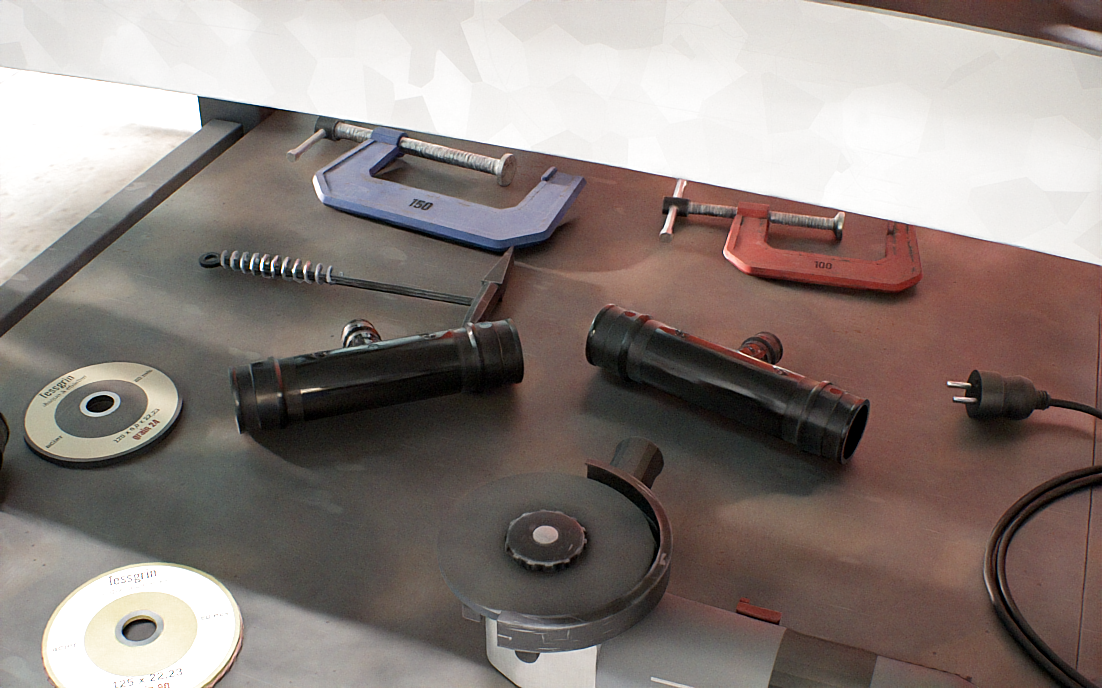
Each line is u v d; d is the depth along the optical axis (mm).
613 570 716
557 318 1087
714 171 334
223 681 774
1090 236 304
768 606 826
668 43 319
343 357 956
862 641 801
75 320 1085
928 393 1006
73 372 1015
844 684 692
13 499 903
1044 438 961
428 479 925
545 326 1078
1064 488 905
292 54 361
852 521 889
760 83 316
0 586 833
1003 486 917
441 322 1082
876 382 1017
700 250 1175
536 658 733
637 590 694
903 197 318
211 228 1207
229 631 798
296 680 776
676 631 720
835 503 904
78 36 386
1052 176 300
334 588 839
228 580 843
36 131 1852
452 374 970
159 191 1279
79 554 860
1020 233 311
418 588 840
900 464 938
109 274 1144
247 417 936
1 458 903
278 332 1070
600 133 340
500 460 942
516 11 329
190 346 1054
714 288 1125
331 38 354
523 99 343
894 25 295
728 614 734
